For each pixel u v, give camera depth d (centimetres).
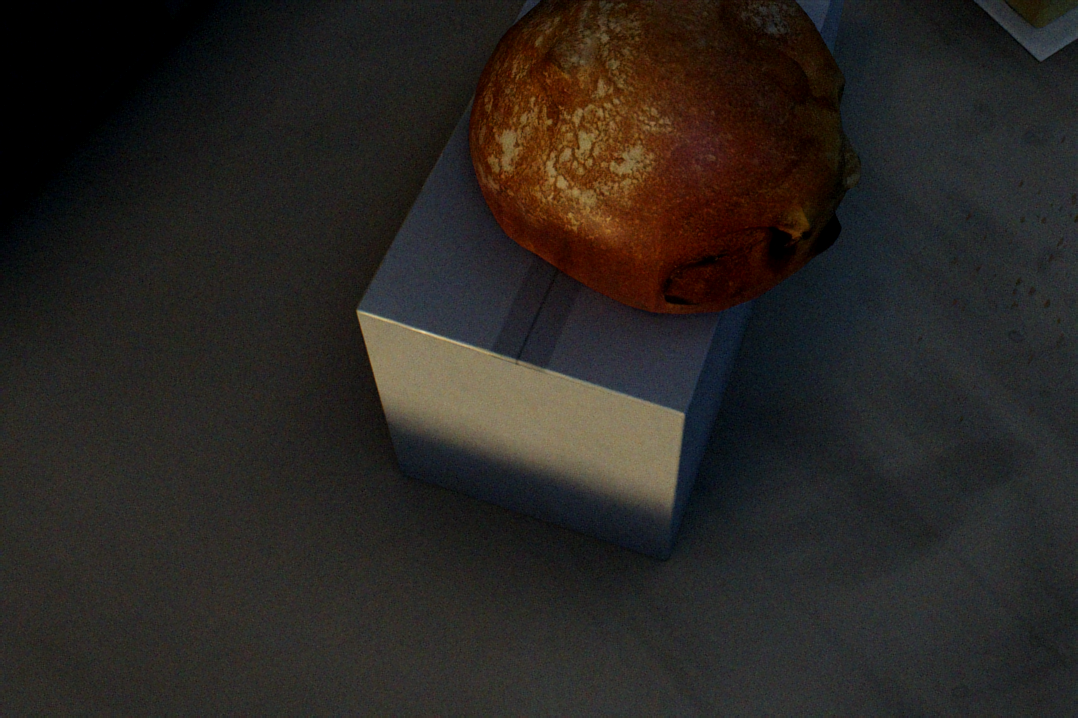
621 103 33.5
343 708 39.4
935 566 43.7
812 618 42.3
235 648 40.1
